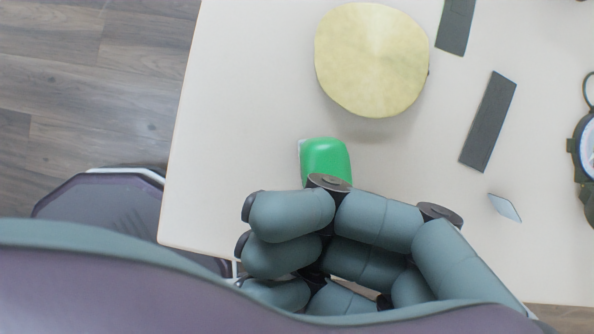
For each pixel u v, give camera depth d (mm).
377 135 278
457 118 279
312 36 270
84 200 882
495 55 275
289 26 269
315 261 121
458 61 274
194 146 275
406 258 112
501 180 285
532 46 275
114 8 1080
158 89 1110
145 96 1111
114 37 1089
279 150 277
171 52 1100
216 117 274
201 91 272
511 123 280
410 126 278
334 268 120
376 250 119
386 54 258
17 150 1113
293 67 272
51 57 1087
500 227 288
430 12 270
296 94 274
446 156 281
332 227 112
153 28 1091
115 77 1102
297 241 110
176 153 275
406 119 278
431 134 279
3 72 1084
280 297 108
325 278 124
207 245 283
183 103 272
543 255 293
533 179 285
